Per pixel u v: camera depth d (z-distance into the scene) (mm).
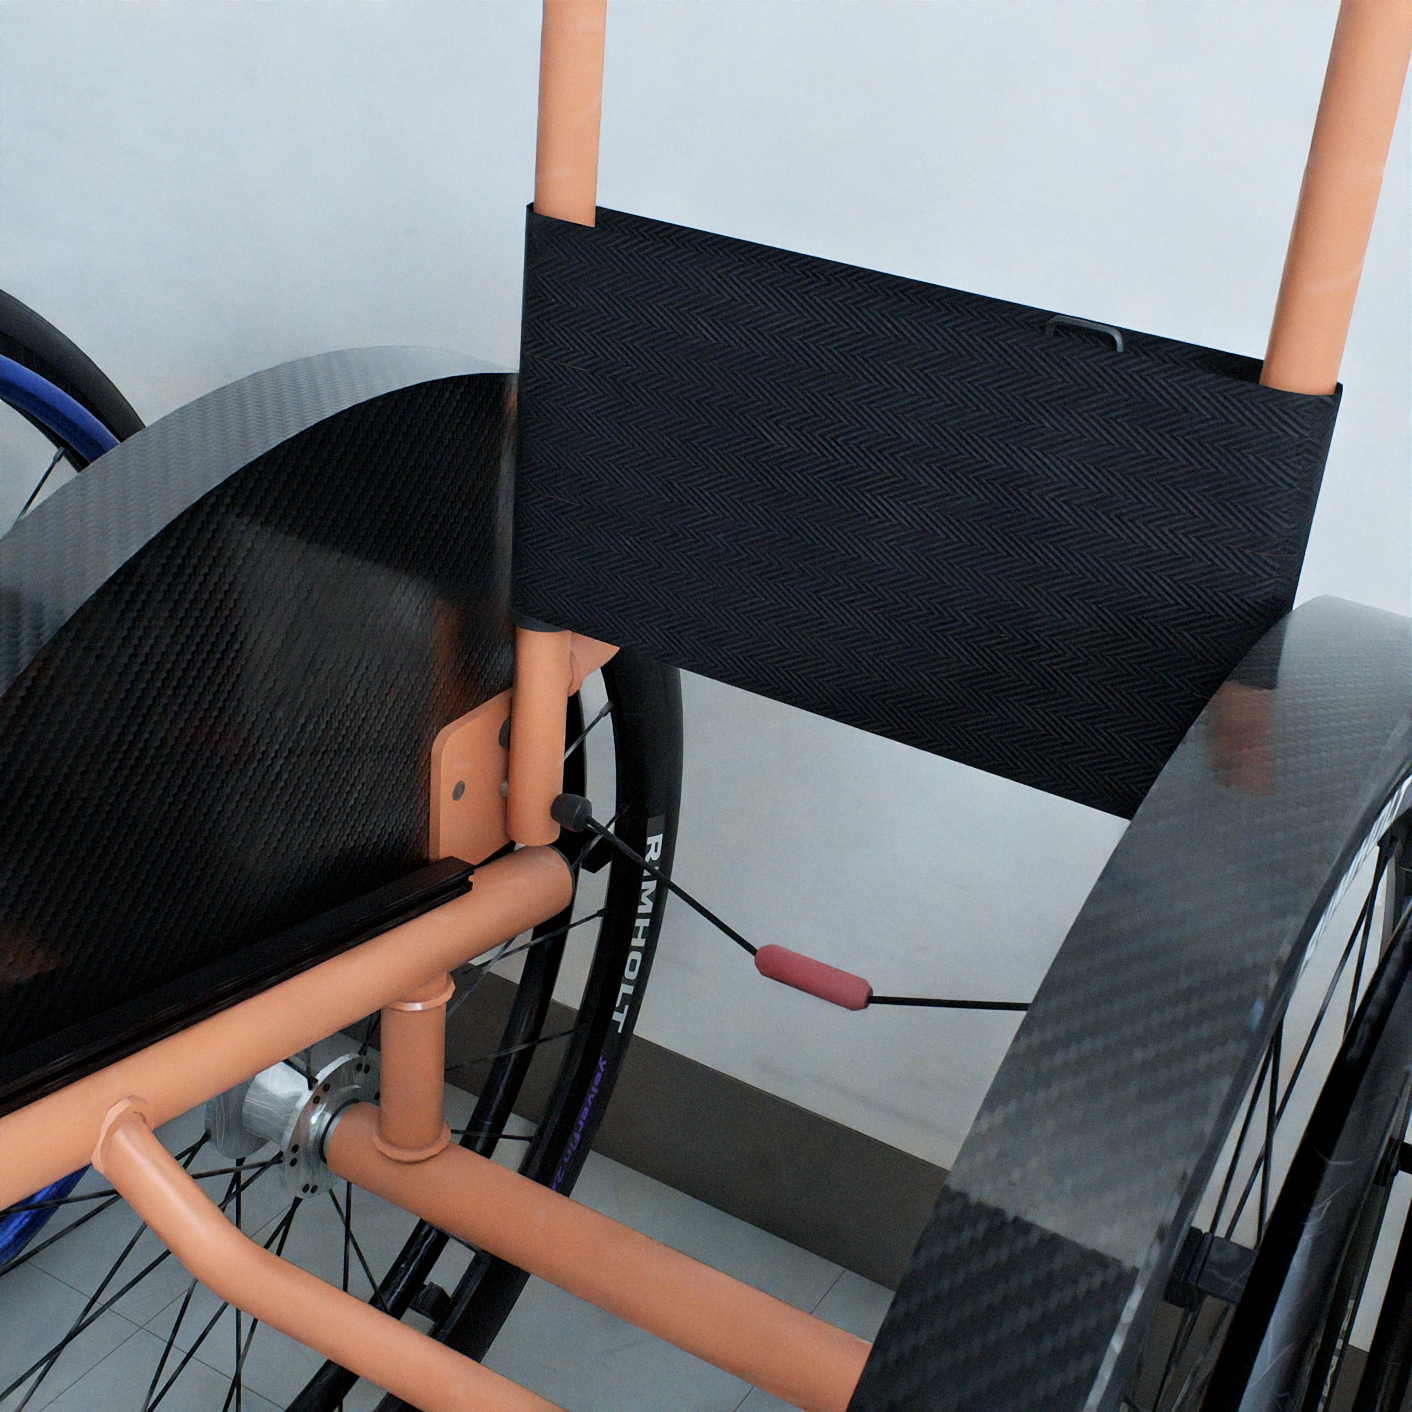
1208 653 627
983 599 661
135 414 1089
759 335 669
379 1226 1206
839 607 690
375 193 1100
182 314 1206
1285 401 587
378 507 696
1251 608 616
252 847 690
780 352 667
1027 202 913
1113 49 869
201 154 1154
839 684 701
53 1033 628
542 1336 1138
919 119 926
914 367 644
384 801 753
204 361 1211
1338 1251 467
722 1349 735
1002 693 669
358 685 716
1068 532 637
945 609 669
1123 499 623
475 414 731
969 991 1089
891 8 913
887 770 1064
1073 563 640
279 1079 826
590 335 703
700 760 1127
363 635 710
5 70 1209
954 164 925
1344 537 894
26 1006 614
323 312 1150
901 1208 1167
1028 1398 408
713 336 678
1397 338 852
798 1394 722
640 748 996
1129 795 659
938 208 936
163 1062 639
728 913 1156
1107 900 469
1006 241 925
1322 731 515
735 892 1148
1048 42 882
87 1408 1065
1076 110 887
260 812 688
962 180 926
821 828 1101
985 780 1036
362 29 1066
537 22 1010
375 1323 592
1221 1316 735
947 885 1071
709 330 678
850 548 680
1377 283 848
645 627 736
